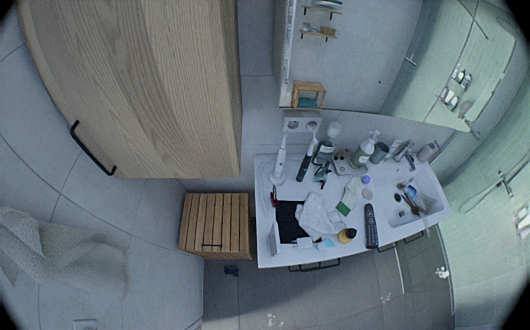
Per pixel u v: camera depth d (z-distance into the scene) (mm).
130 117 228
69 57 111
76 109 185
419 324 593
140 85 187
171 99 214
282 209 573
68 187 217
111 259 296
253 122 587
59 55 99
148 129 255
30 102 99
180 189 897
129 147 286
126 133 255
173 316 532
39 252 82
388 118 570
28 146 109
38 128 131
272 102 522
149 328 342
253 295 1002
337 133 537
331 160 713
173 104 222
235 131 302
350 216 551
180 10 120
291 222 544
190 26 138
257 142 673
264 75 445
